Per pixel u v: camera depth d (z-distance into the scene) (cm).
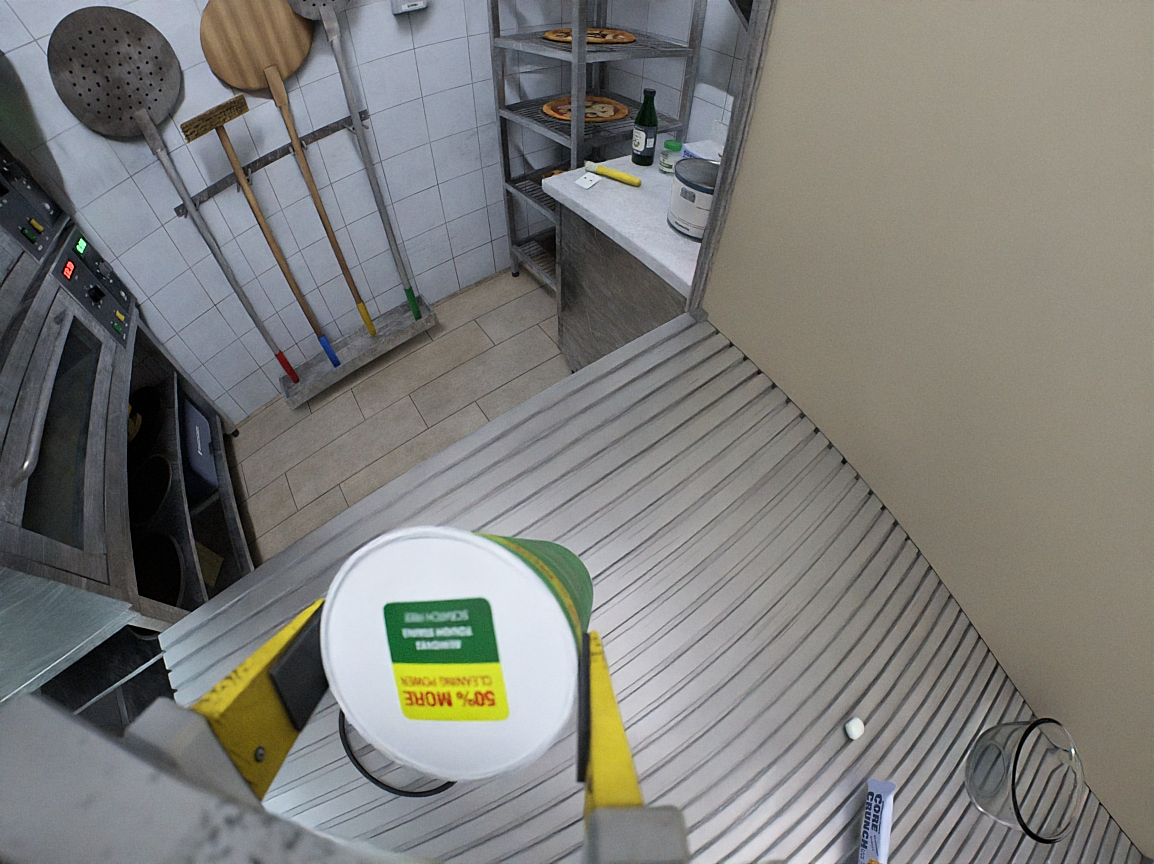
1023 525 35.0
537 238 195.2
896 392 47.7
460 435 168.0
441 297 203.8
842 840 33.9
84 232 71.3
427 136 134.4
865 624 49.2
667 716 45.1
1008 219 24.2
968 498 42.4
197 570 87.1
